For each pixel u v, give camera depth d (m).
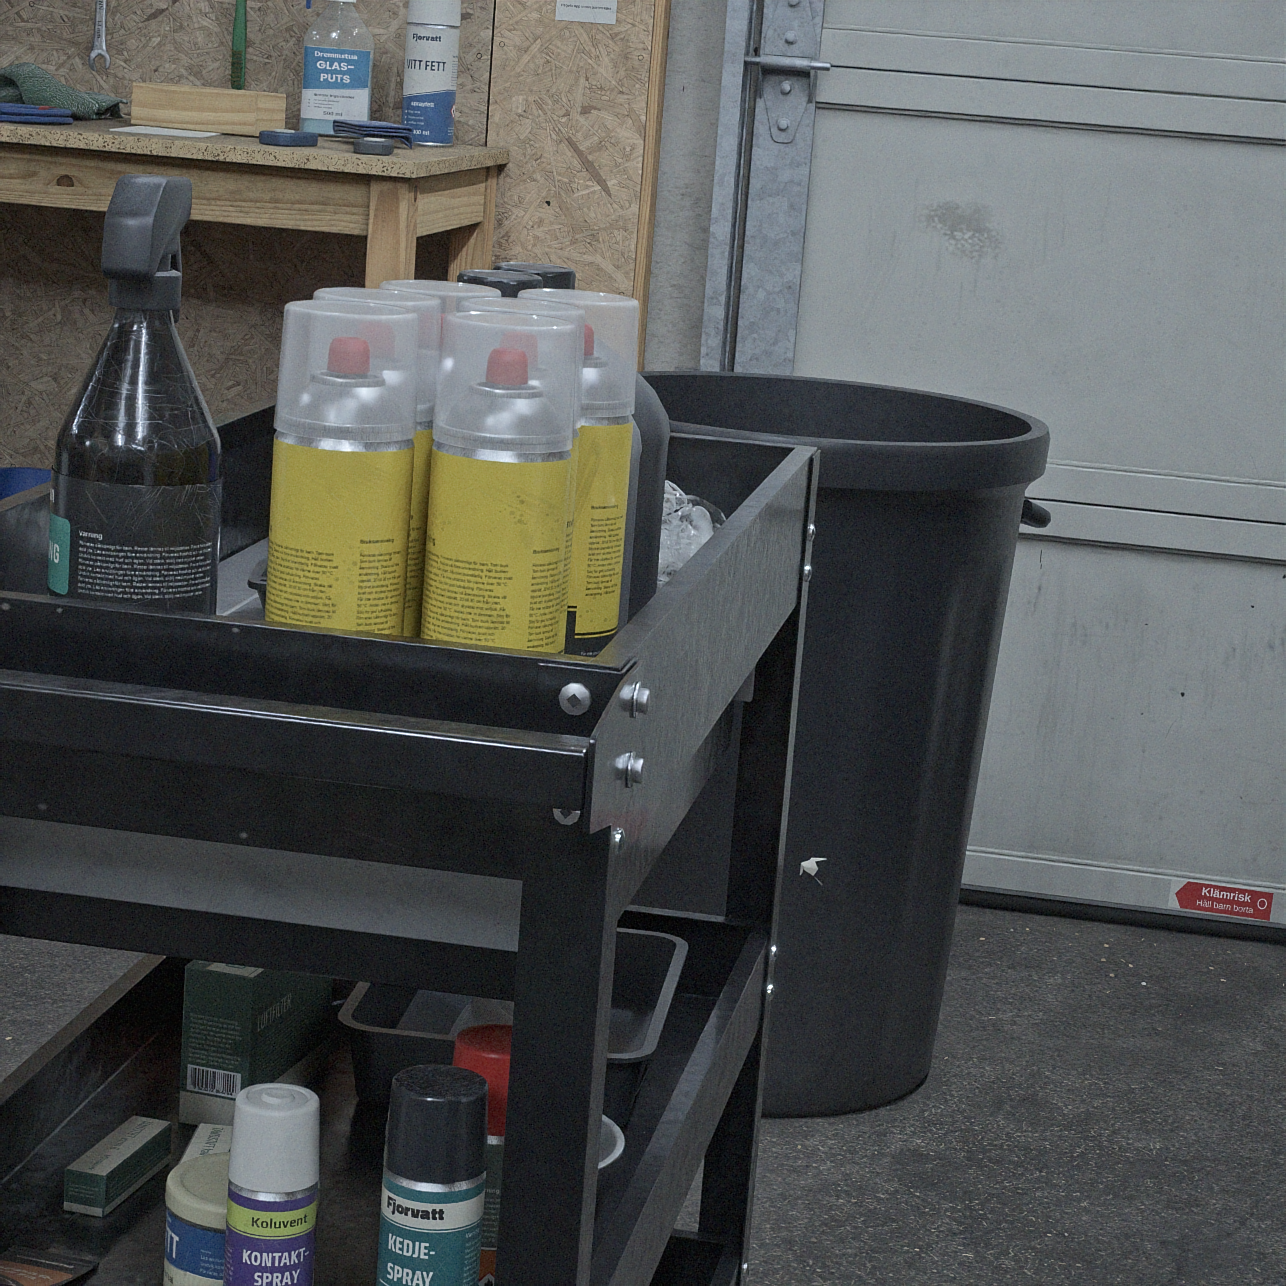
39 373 3.824
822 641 2.844
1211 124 3.493
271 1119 1.421
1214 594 3.614
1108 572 3.633
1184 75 3.487
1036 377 3.602
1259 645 3.616
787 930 2.922
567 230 3.661
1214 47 3.486
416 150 3.441
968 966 3.506
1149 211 3.538
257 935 1.442
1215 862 3.676
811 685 2.855
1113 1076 3.171
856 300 3.624
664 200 3.676
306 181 3.284
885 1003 2.979
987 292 3.592
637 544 1.640
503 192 3.666
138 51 3.717
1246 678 3.626
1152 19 3.493
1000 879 3.718
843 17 3.559
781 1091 2.961
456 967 1.426
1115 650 3.649
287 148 3.275
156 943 1.452
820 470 2.773
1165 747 3.661
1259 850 3.663
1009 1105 3.061
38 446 3.844
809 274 3.628
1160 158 3.523
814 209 3.611
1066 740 3.682
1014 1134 2.981
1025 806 3.707
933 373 3.624
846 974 2.942
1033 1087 3.119
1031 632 3.664
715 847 2.901
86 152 3.325
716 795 2.887
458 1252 1.447
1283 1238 2.772
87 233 3.776
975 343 3.607
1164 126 3.503
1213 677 3.633
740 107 3.589
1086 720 3.672
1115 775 3.679
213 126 3.460
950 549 2.860
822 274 3.625
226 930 1.444
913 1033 3.045
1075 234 3.559
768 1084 2.957
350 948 1.434
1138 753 3.668
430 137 3.538
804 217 3.601
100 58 3.728
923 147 3.572
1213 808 3.664
